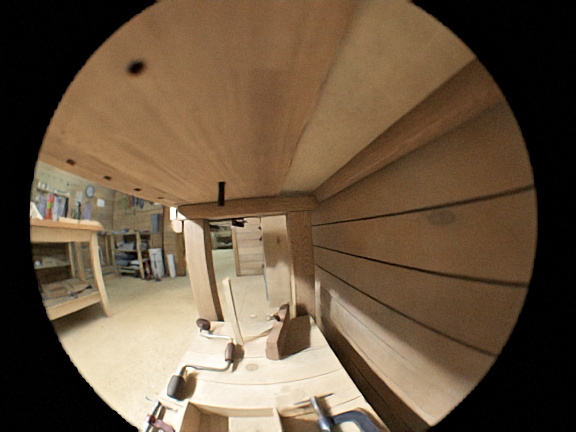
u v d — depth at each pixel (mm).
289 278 1170
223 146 188
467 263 84
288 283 1166
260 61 66
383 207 287
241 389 170
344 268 486
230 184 361
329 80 103
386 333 235
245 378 210
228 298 366
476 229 73
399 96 99
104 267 1242
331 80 102
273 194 516
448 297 107
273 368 253
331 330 570
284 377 219
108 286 859
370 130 188
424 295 160
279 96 110
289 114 139
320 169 370
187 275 2055
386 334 234
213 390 149
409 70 53
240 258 2143
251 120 143
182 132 132
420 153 162
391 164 241
